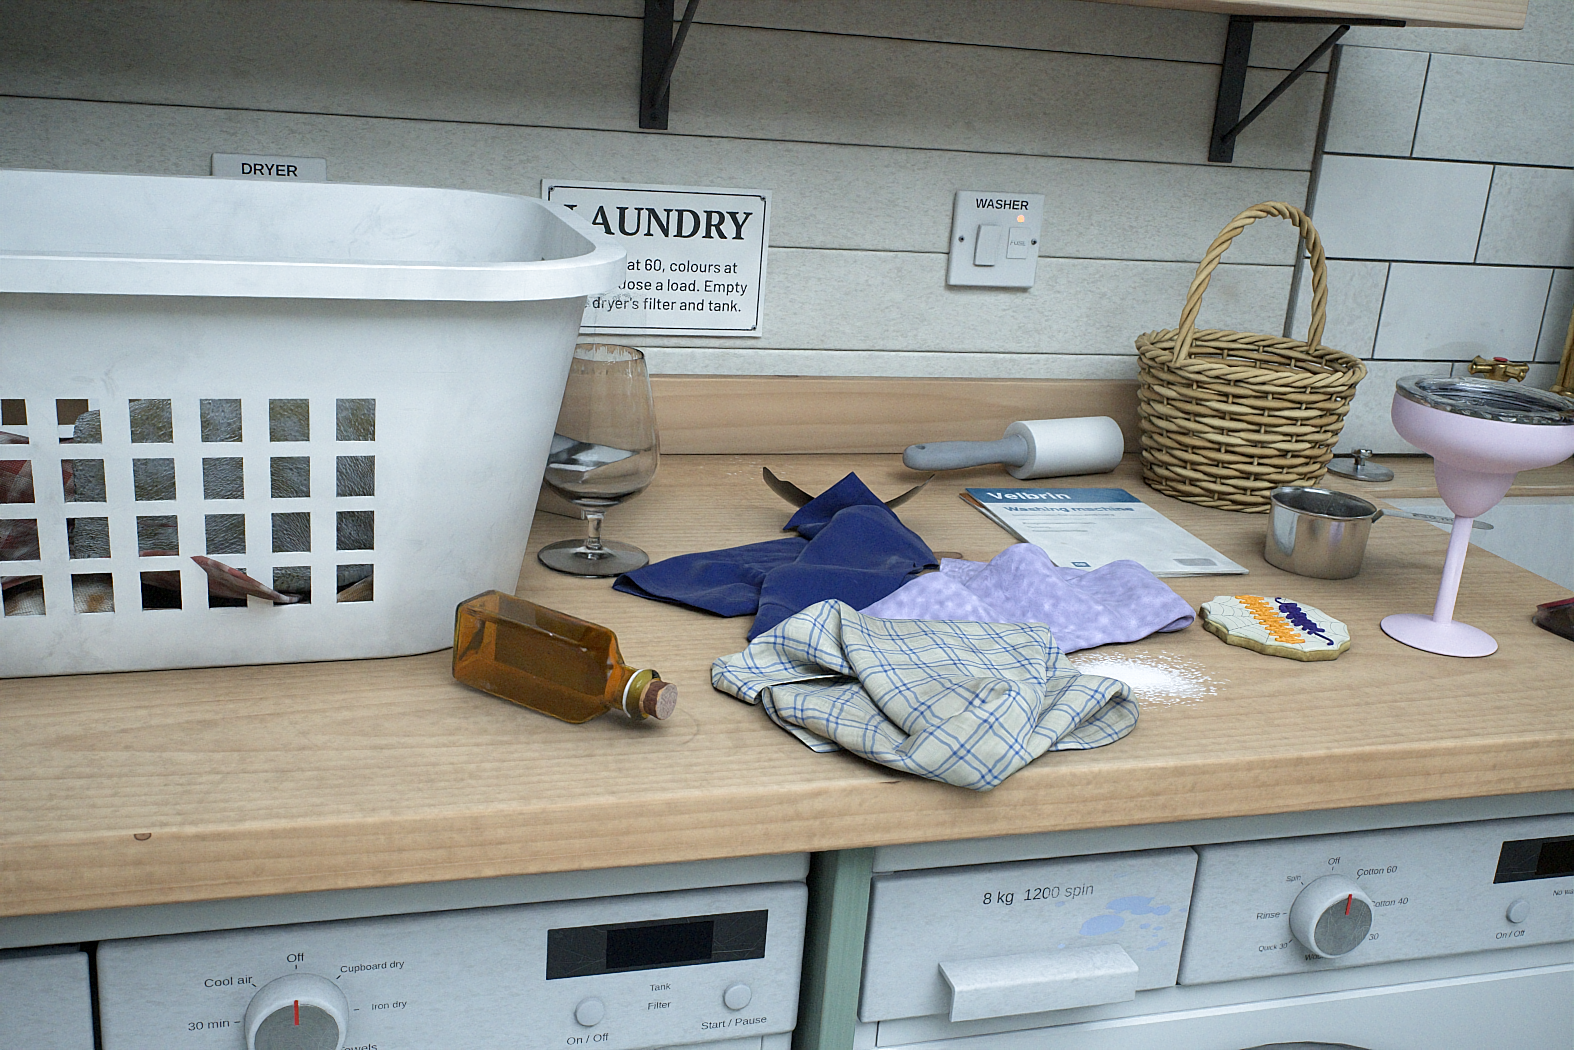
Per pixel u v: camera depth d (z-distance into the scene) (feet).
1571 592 3.927
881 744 2.651
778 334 4.571
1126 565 3.599
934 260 4.637
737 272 4.456
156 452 2.643
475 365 2.747
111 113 3.893
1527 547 5.025
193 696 2.751
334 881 2.414
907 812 2.676
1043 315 4.794
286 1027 2.589
